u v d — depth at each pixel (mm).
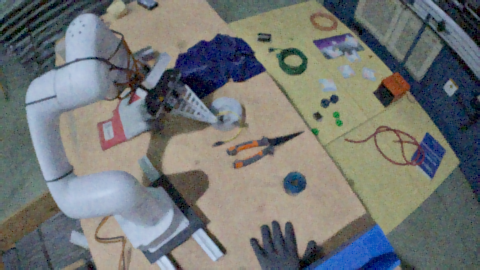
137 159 777
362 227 691
